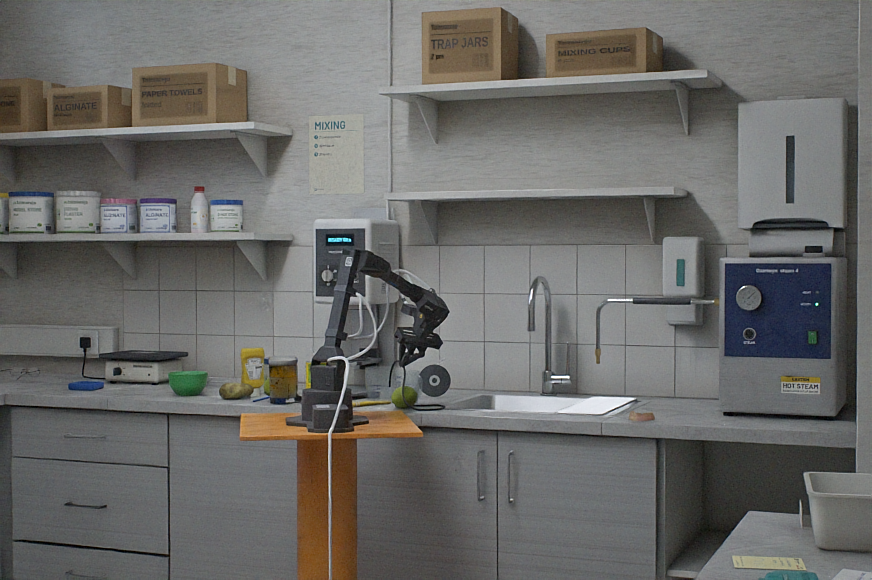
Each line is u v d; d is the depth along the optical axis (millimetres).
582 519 3349
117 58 4566
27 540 4082
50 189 4685
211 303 4432
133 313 4551
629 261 3888
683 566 3340
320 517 3171
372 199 4210
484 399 3917
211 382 4228
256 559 3711
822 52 3678
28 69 4710
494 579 3442
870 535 1839
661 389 3860
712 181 3801
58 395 3943
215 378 4339
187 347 4471
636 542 3297
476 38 3825
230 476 3737
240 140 4184
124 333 4567
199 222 4322
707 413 3473
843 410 3534
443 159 4115
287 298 4322
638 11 3872
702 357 3813
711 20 3792
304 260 4295
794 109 3586
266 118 4349
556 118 3973
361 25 4211
